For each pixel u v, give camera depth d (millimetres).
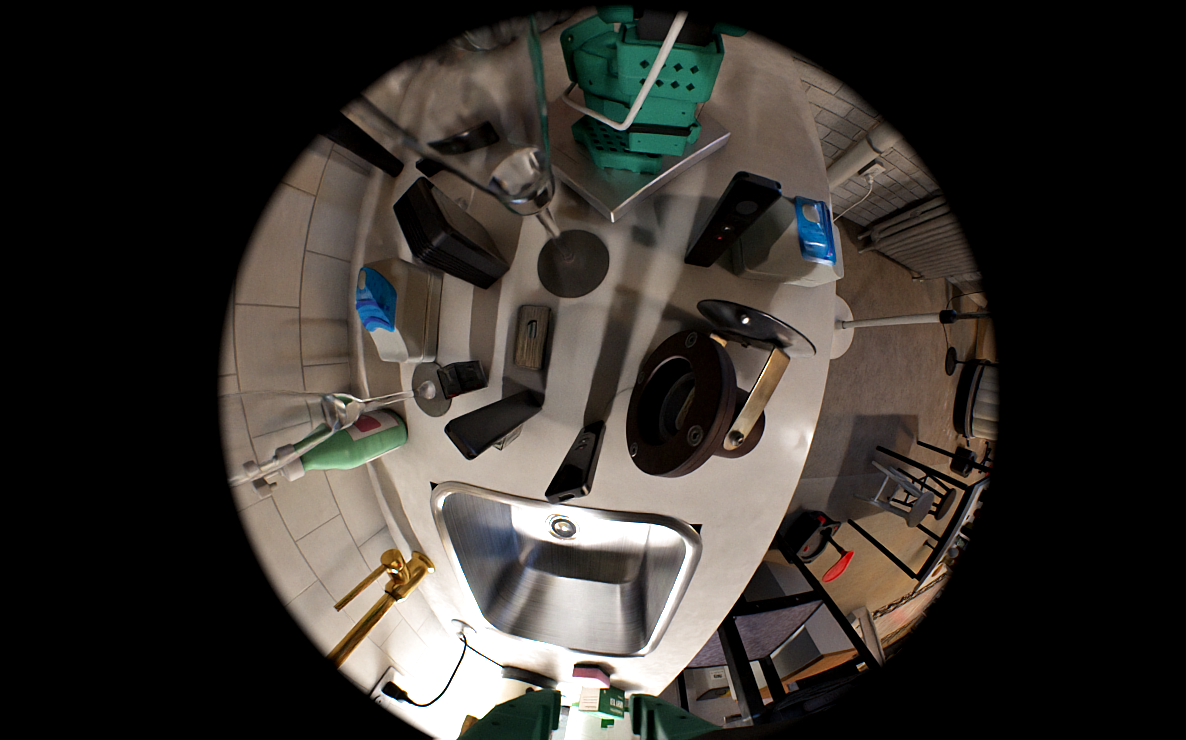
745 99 119
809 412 179
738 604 584
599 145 122
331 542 162
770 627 573
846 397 1012
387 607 172
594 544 431
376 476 242
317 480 161
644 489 206
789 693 304
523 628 320
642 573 409
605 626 345
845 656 519
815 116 355
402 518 253
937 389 903
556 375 191
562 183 158
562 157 139
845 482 1111
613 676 318
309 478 151
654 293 173
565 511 216
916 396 944
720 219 97
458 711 251
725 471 196
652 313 176
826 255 101
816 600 524
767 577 1150
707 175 147
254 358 90
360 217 171
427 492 234
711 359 103
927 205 352
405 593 203
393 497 246
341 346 197
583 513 215
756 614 552
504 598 364
